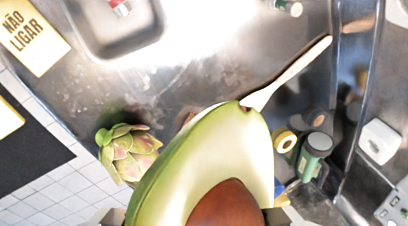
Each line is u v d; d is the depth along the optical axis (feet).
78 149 4.672
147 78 1.147
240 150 0.302
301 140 2.045
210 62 1.225
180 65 1.172
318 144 1.876
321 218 2.193
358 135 1.781
